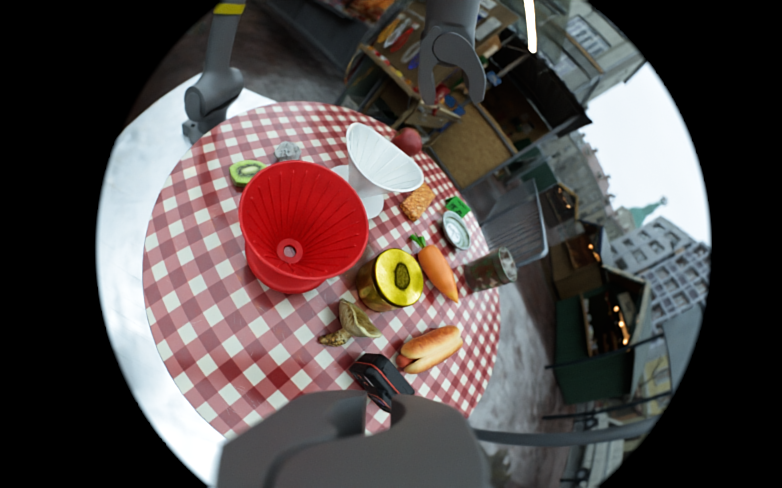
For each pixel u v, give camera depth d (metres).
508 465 1.530
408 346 0.242
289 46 2.037
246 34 1.479
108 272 0.080
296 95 1.742
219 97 0.192
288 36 2.148
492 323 0.434
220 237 0.165
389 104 1.617
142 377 0.080
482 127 2.434
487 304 0.449
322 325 0.209
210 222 0.161
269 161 0.235
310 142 0.297
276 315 0.180
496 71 3.304
